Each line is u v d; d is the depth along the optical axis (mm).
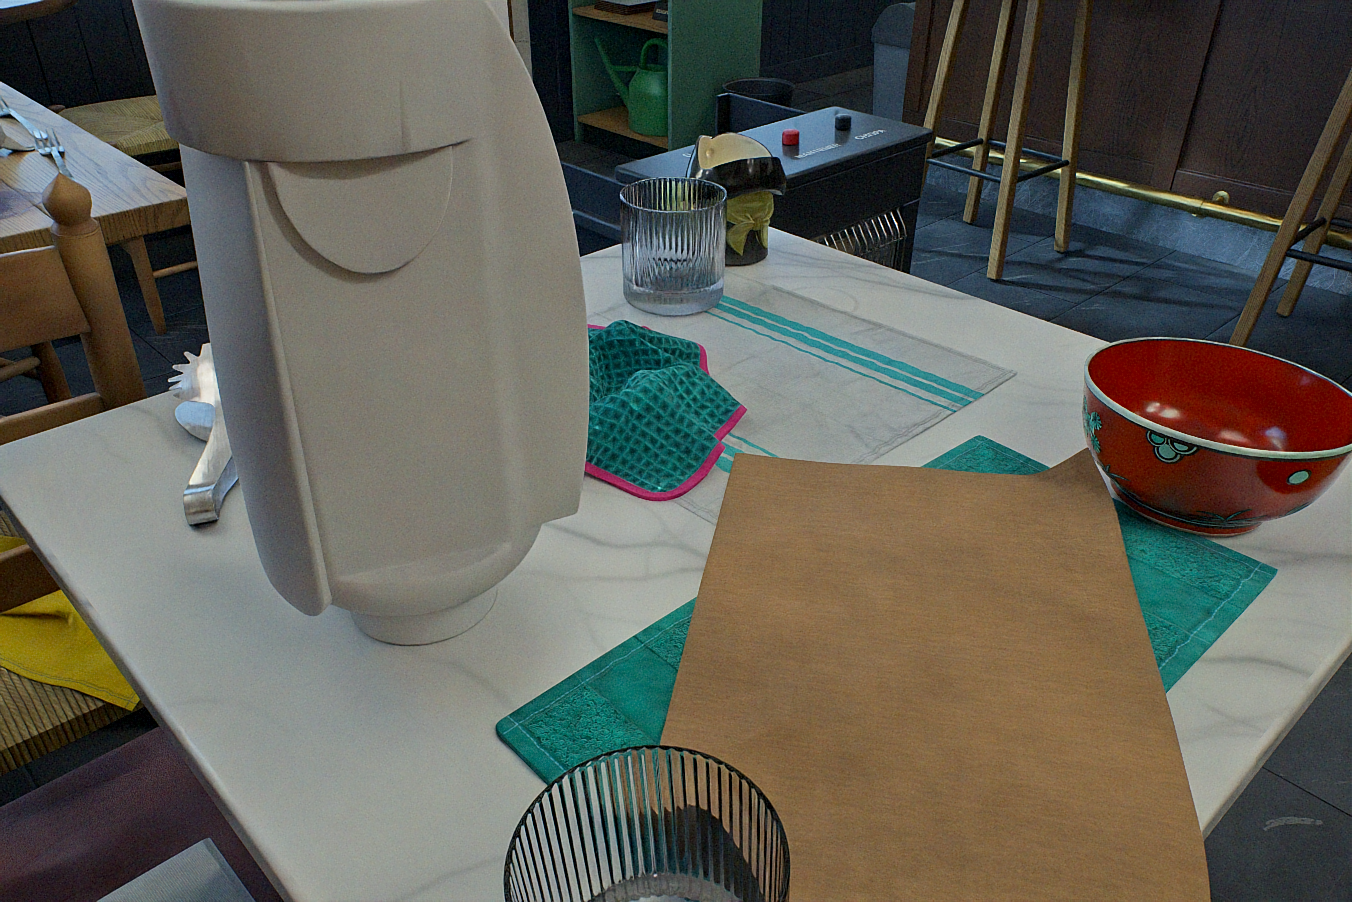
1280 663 516
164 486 646
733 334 823
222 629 537
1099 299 2712
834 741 466
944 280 2820
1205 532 594
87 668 940
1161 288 2770
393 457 449
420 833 432
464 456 460
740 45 3579
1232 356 651
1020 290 2763
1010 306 2678
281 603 553
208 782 459
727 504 625
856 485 638
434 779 455
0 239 1001
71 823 780
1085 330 2558
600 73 3850
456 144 392
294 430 427
